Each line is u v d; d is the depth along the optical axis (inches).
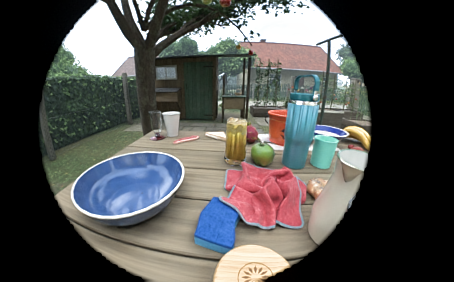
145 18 62.18
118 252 7.83
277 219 10.04
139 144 25.97
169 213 11.47
